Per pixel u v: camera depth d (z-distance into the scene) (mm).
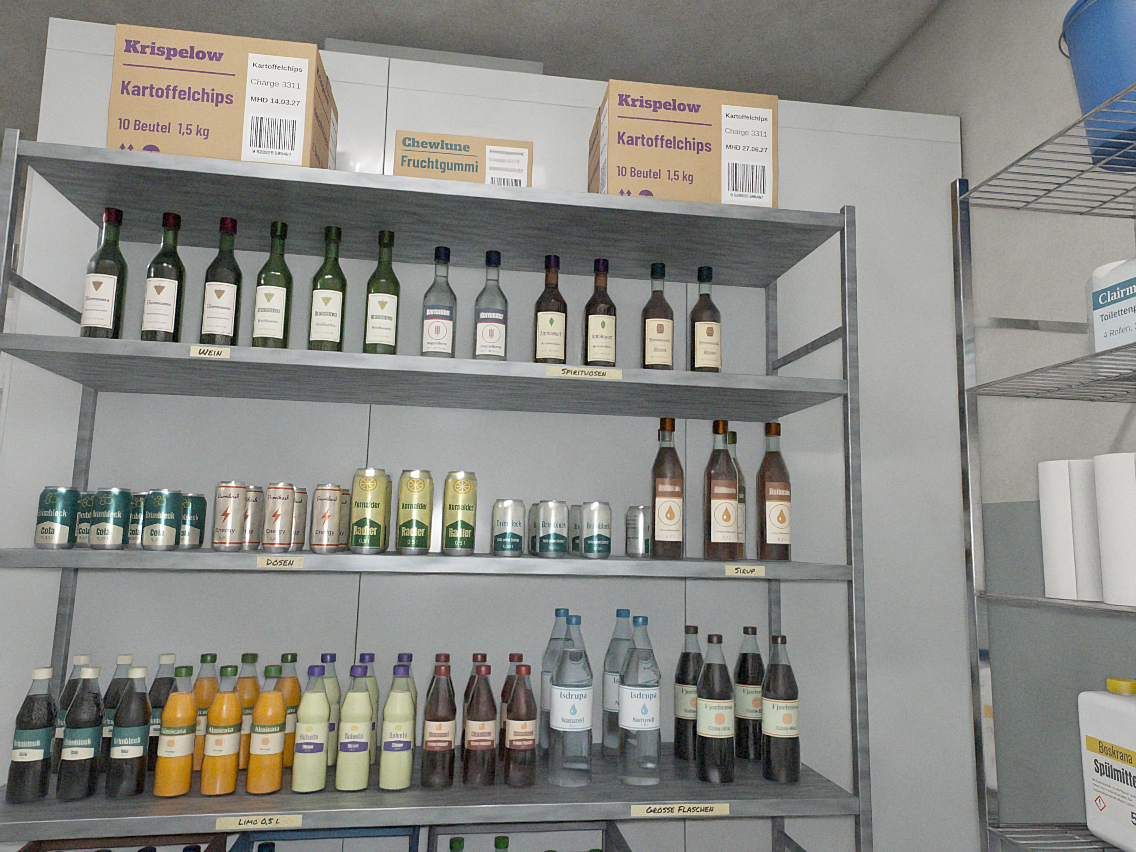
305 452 2013
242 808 1485
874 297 2297
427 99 2178
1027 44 2156
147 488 1949
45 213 1997
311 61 1738
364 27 2727
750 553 2146
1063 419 1962
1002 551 2151
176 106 1691
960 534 2241
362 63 2165
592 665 2048
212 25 2746
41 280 1976
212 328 1687
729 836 2043
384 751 1609
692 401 1877
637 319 2185
